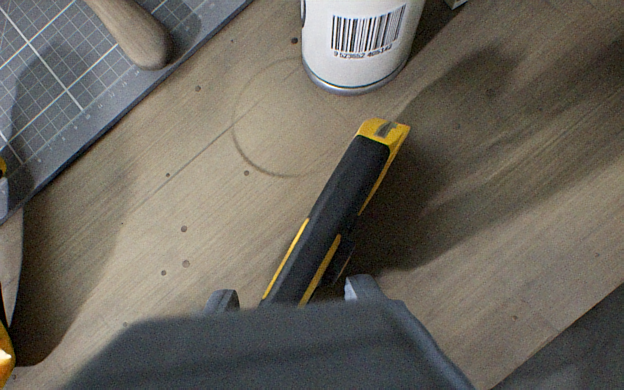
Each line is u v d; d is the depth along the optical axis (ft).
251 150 0.597
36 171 0.651
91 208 0.634
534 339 0.485
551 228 0.501
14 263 0.645
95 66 0.662
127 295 0.598
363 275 0.454
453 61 0.559
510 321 0.493
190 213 0.599
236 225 0.582
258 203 0.581
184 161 0.615
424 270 0.522
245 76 0.618
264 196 0.581
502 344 0.491
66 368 0.598
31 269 0.637
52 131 0.658
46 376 0.602
